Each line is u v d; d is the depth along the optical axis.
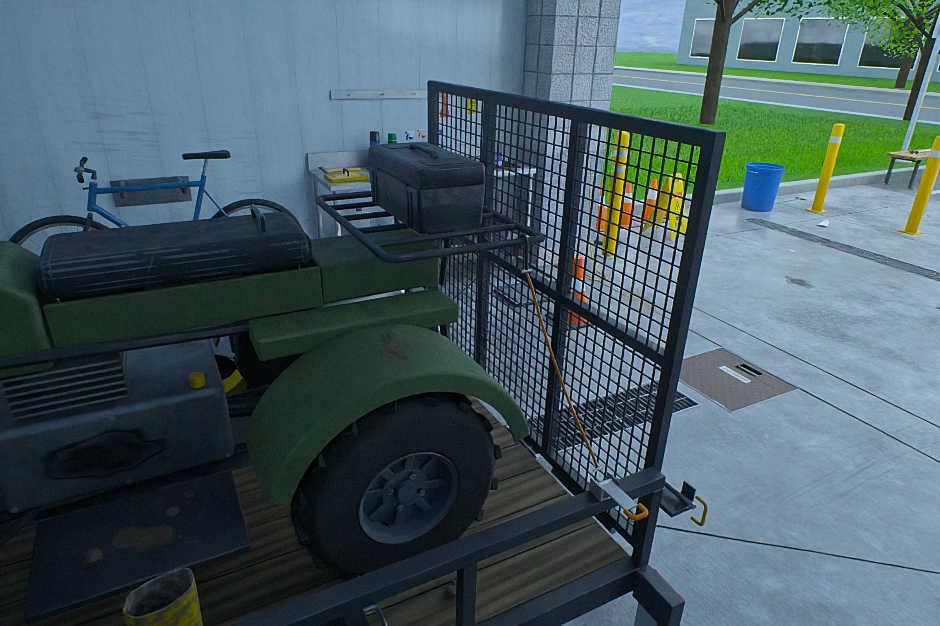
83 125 3.711
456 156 1.748
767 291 4.899
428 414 1.469
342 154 4.499
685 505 1.639
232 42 3.914
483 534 1.396
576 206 1.782
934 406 3.395
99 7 3.533
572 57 4.663
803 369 3.741
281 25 4.009
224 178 4.201
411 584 1.295
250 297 1.564
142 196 3.994
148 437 1.541
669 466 2.858
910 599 2.203
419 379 1.401
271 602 1.583
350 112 4.432
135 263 1.404
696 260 1.409
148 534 1.431
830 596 2.206
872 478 2.815
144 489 1.624
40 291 1.398
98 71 3.645
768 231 6.475
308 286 1.626
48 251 1.404
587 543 1.793
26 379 1.425
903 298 4.844
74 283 1.358
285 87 4.162
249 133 4.167
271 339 1.493
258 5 3.904
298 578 1.651
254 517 1.852
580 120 1.665
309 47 4.138
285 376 1.516
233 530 1.451
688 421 3.202
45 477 1.459
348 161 4.540
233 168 4.204
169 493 1.560
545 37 4.615
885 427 3.194
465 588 1.385
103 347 1.414
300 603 1.215
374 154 1.849
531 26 4.752
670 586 1.660
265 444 1.419
